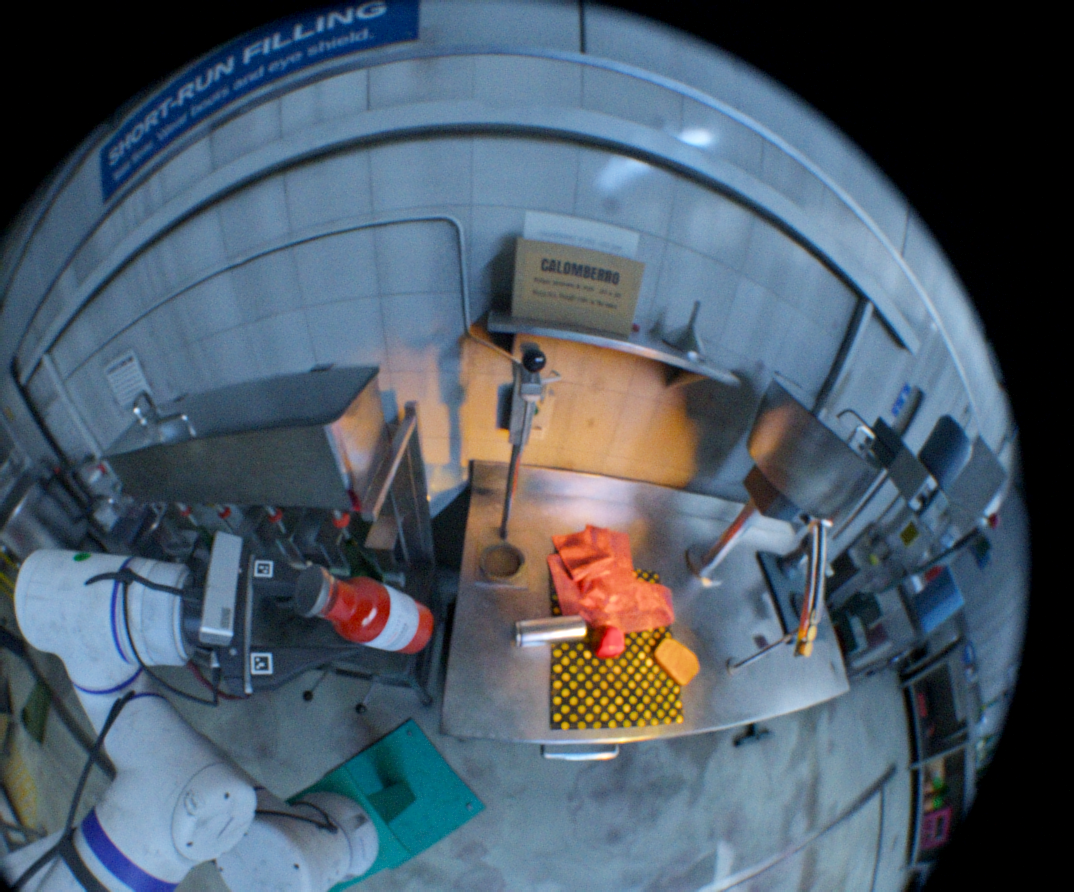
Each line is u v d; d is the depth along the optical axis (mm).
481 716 570
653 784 1066
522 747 1228
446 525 1161
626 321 426
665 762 1123
